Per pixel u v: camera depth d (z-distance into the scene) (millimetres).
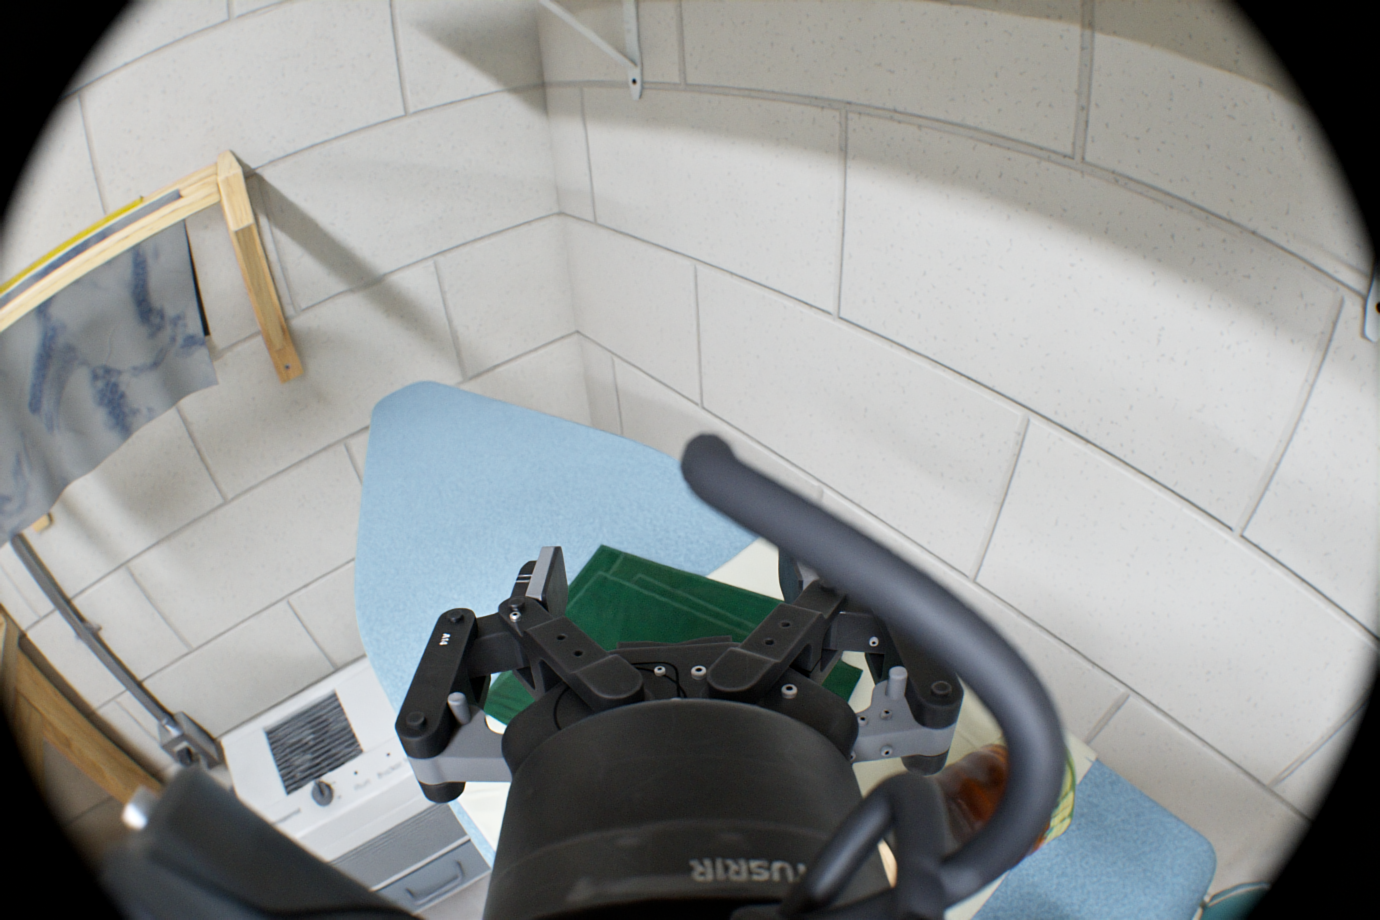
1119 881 286
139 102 427
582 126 752
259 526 795
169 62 428
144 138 456
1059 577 498
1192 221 285
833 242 545
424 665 160
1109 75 280
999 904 298
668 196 692
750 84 520
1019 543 523
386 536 590
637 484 631
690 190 659
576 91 724
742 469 59
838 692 431
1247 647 347
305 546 864
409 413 757
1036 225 385
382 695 876
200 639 783
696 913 72
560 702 149
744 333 704
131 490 627
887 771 387
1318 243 213
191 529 716
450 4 622
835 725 136
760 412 747
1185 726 418
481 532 590
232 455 724
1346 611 258
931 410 546
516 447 688
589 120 734
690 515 594
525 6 685
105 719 679
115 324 351
